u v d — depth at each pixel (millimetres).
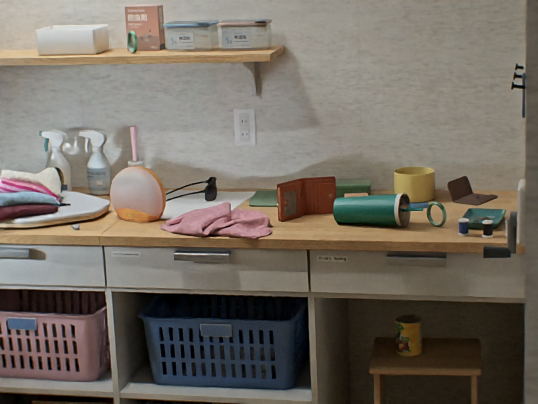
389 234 3414
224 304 3973
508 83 3781
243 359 3862
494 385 4011
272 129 3978
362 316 4056
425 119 3862
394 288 3405
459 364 3568
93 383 3765
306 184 3646
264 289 3490
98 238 3541
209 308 4169
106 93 4074
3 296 4127
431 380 4055
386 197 3470
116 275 3580
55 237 3570
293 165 3990
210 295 4157
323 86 3909
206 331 3633
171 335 3946
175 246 3495
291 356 3621
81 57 3841
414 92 3851
